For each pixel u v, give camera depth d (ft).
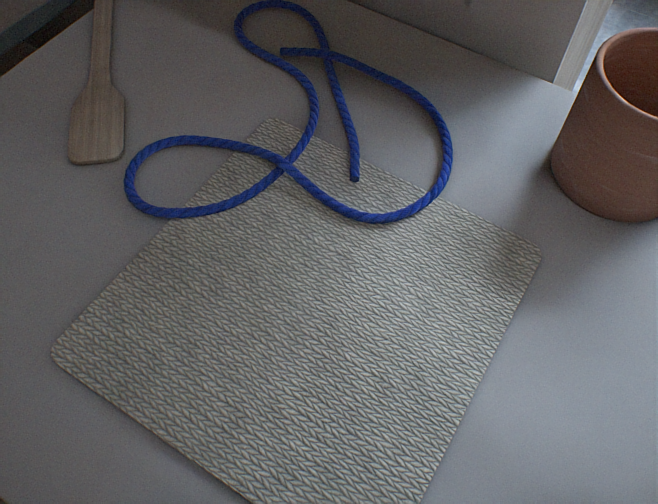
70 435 1.470
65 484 1.408
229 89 2.142
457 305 1.675
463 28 2.379
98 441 1.463
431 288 1.703
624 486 1.433
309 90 2.111
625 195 1.769
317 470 1.426
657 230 1.846
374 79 2.187
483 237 1.802
